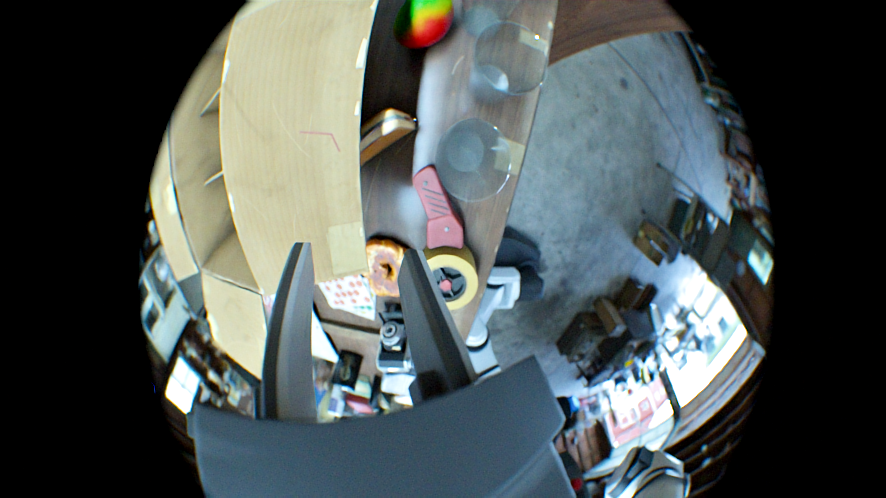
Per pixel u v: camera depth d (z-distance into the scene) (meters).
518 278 0.942
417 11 0.077
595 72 0.496
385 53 0.144
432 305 0.064
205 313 0.878
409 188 0.272
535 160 0.875
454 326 0.061
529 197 1.004
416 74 0.171
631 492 0.059
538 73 0.166
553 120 0.732
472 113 0.210
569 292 1.477
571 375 2.763
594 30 0.089
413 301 0.072
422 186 0.240
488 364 0.642
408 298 0.077
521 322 1.669
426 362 0.062
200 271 0.654
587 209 1.030
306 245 0.056
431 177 0.234
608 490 0.090
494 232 0.323
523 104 0.198
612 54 0.369
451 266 0.295
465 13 0.112
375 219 0.297
